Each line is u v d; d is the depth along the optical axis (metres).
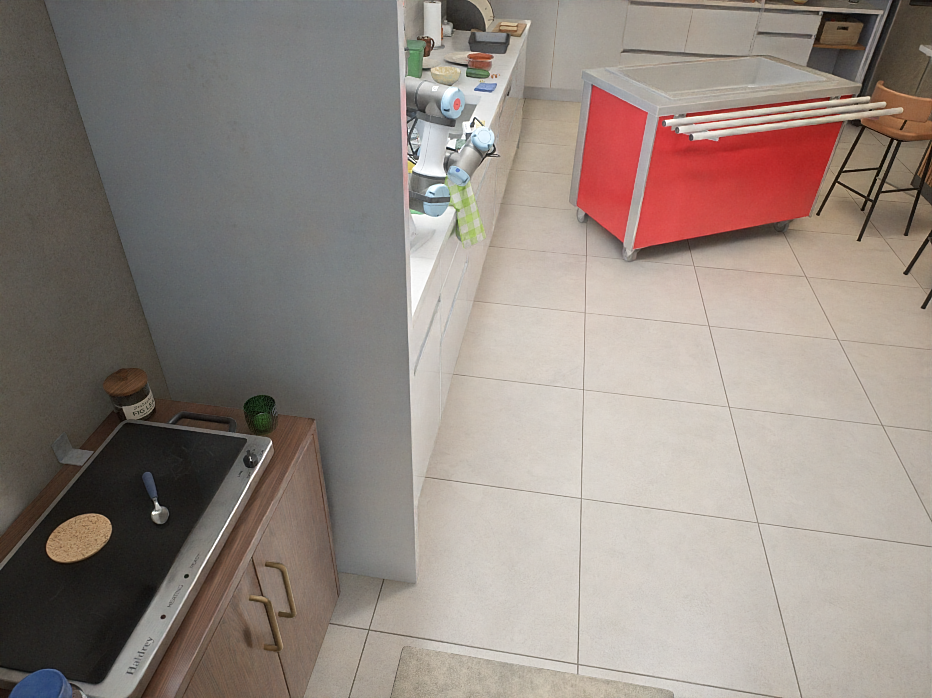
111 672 0.949
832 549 2.173
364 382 1.572
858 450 2.548
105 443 1.314
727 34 5.613
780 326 3.227
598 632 1.916
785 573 2.094
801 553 2.157
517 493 2.329
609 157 3.553
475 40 4.009
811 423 2.666
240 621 1.176
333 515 1.892
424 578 2.044
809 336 3.165
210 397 1.684
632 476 2.408
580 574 2.071
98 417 1.433
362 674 1.799
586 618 1.950
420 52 3.196
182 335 1.574
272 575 1.306
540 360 2.955
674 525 2.234
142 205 1.377
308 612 1.568
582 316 3.252
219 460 1.278
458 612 1.955
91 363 1.390
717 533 2.212
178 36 1.160
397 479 1.758
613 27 5.716
